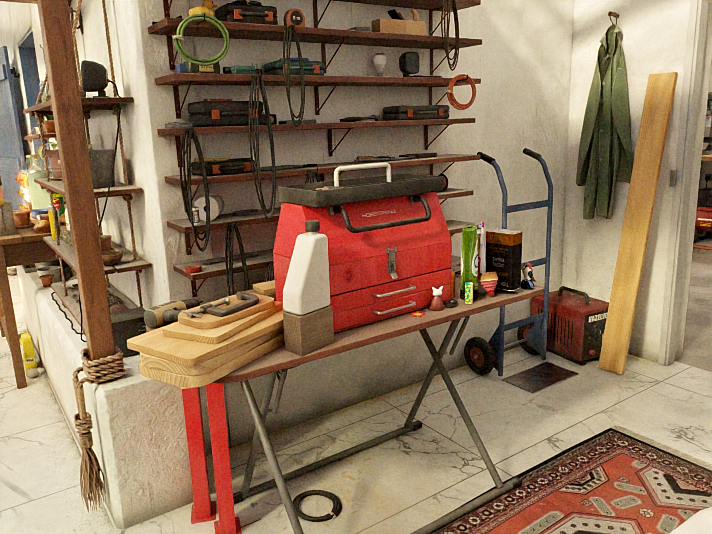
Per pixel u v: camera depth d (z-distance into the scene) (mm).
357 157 2465
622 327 2974
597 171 3135
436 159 2544
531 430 2492
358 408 2741
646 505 1976
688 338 3442
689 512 1934
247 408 2458
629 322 2945
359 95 2510
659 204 2974
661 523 1887
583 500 2014
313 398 2641
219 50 2137
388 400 2809
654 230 3016
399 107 2456
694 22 2700
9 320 3006
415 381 2988
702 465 2202
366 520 1964
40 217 3296
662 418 2551
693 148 2848
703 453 2279
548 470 2192
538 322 3168
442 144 2824
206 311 1498
